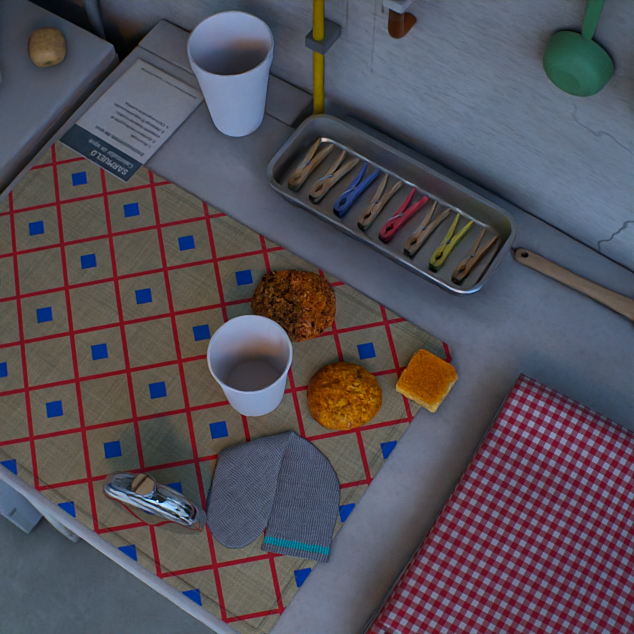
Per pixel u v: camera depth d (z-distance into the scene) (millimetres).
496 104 1048
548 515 983
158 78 1241
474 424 1062
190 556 1003
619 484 987
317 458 1041
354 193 1159
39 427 1058
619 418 1063
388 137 1207
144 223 1157
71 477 1036
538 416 1006
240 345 1049
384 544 1011
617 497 986
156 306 1115
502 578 958
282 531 1010
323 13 1046
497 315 1112
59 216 1162
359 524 1019
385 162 1176
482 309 1115
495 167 1138
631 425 1060
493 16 944
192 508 943
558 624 939
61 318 1109
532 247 1146
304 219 1161
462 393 1076
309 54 1171
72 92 1256
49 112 1239
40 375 1082
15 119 1234
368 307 1114
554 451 1005
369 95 1168
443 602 950
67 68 1265
